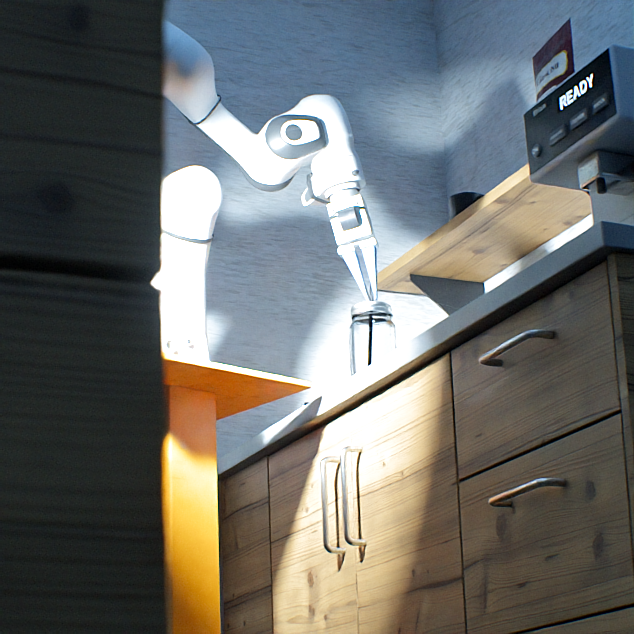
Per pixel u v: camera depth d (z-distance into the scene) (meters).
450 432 2.365
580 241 2.037
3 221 0.436
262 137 2.761
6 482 0.413
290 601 2.861
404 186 3.697
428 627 2.365
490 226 3.197
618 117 2.221
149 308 0.446
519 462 2.171
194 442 2.678
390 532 2.516
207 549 2.636
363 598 2.582
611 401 1.978
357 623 2.594
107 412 0.431
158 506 0.429
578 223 3.193
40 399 0.424
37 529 0.413
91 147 0.454
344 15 3.778
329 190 2.786
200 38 3.590
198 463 2.672
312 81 3.681
